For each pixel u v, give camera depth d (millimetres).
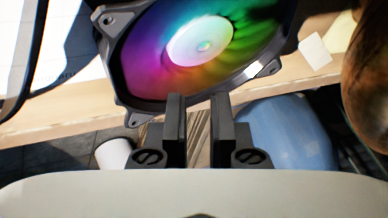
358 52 319
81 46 289
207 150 1696
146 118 336
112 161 2199
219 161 161
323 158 1422
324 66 442
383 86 298
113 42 259
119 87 310
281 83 437
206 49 305
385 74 295
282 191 112
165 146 158
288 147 1415
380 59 298
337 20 386
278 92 447
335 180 116
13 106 245
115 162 2194
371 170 3557
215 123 169
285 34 327
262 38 330
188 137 1730
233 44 321
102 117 361
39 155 2123
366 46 310
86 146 2222
